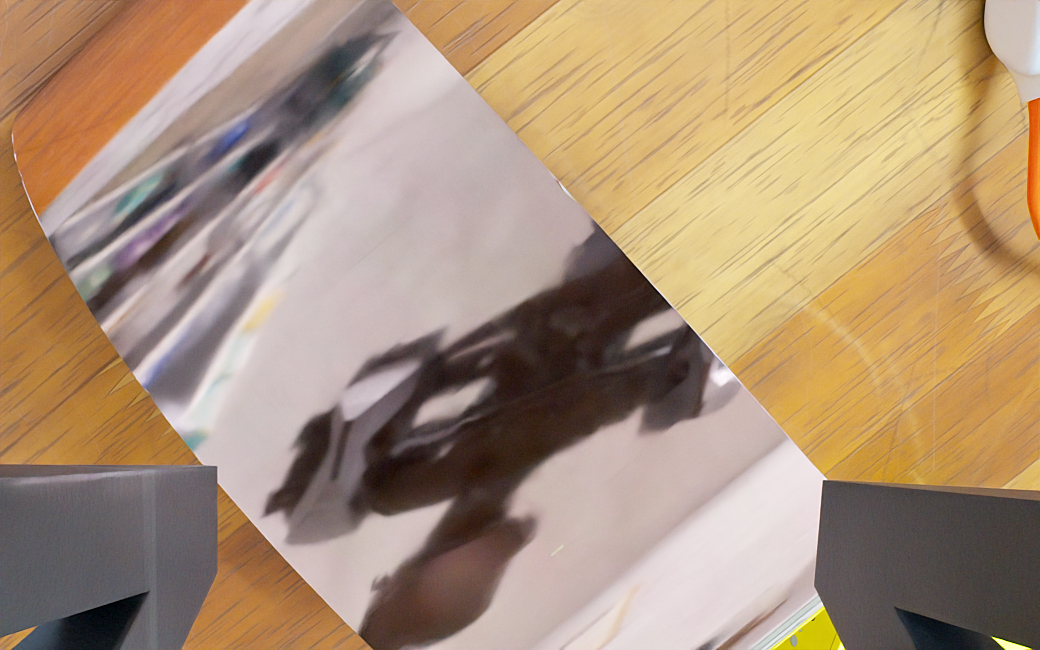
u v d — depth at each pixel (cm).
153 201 15.8
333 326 14.9
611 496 14.9
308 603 25.9
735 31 22.8
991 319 28.2
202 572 11.7
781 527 15.5
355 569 14.9
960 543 9.3
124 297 15.6
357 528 14.9
